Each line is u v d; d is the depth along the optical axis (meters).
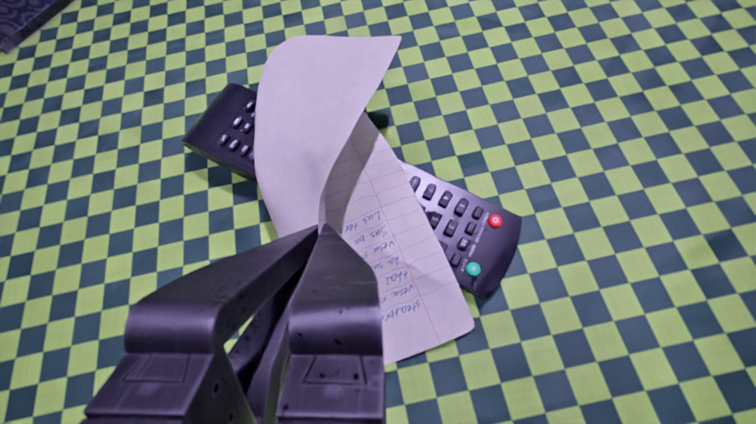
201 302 0.074
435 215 0.180
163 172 0.225
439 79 0.233
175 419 0.062
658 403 0.155
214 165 0.223
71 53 0.274
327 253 0.104
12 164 0.238
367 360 0.069
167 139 0.234
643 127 0.207
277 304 0.116
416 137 0.218
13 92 0.264
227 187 0.216
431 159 0.211
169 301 0.074
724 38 0.226
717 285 0.171
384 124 0.224
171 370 0.068
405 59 0.242
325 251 0.106
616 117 0.211
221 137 0.197
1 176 0.235
